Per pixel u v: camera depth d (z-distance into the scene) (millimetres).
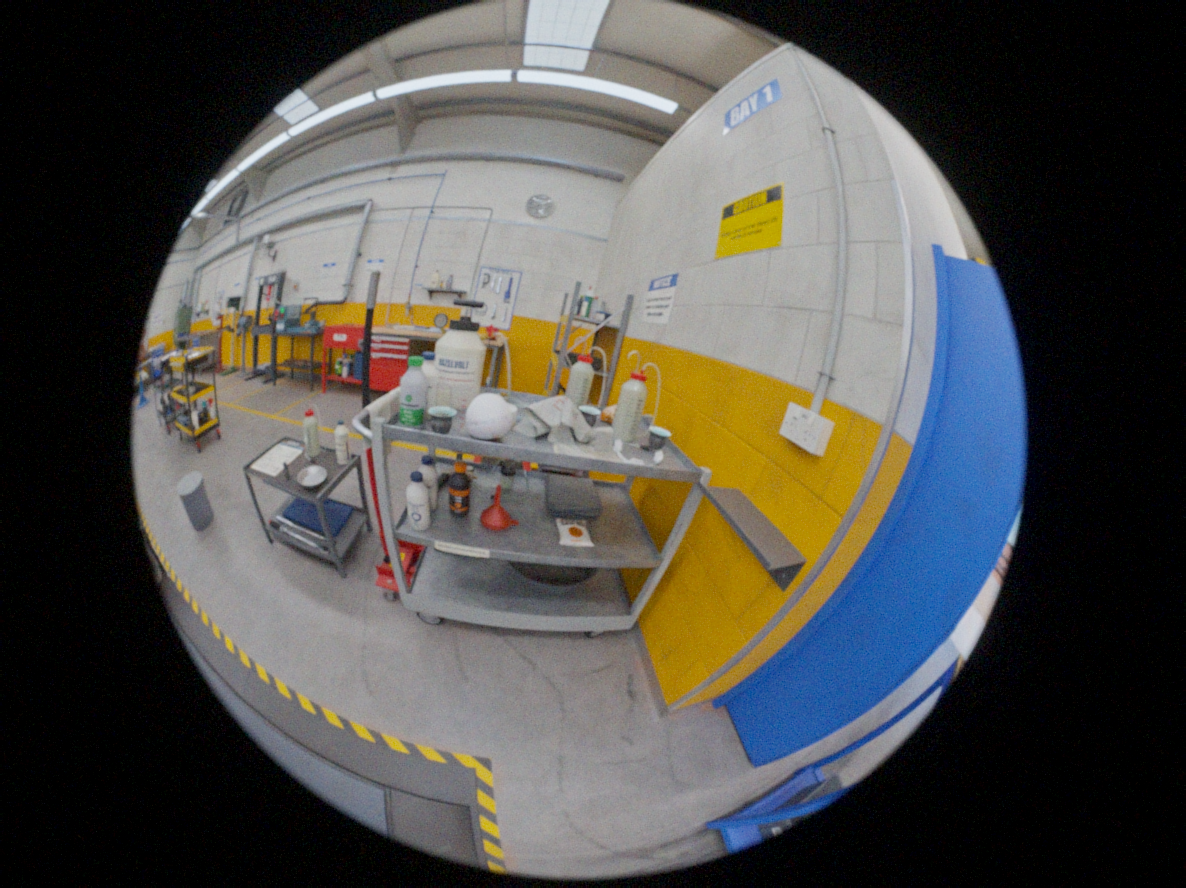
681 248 1235
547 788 379
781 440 612
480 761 437
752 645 507
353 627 746
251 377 2481
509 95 1732
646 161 2733
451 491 876
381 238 2683
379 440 616
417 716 526
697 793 319
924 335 251
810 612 525
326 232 2362
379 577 936
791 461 570
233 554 579
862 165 179
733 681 658
